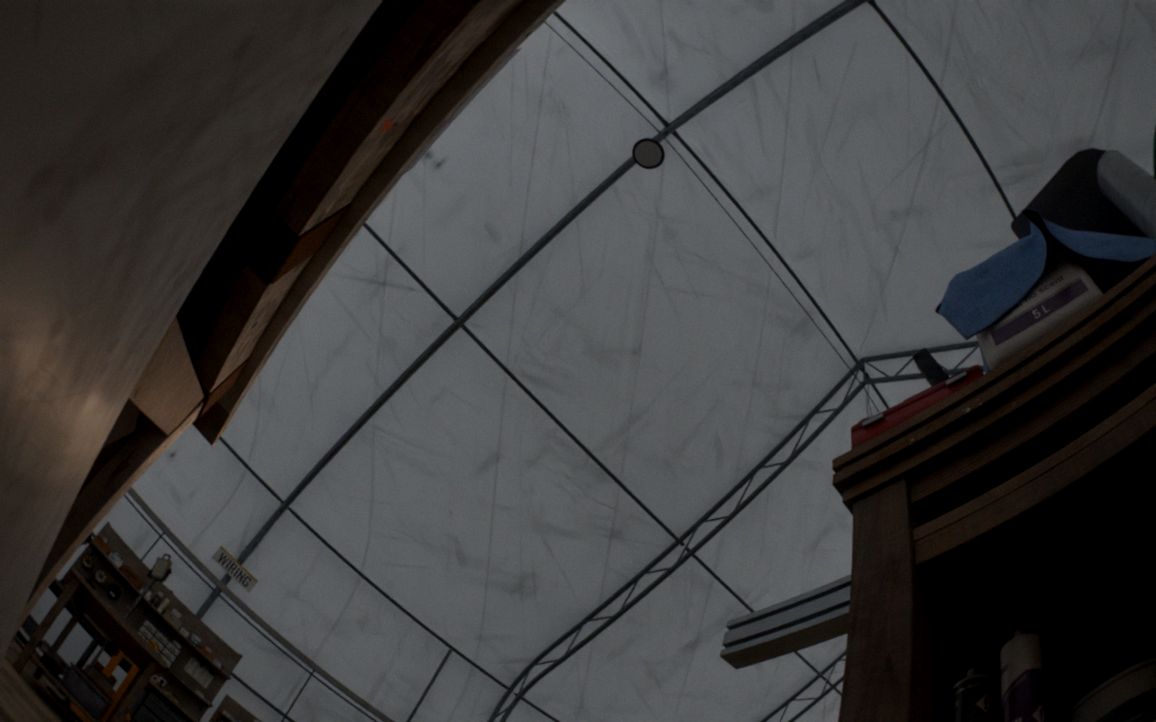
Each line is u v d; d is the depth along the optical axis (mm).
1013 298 631
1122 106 2817
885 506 609
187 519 6095
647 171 7020
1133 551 456
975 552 533
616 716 8408
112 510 5407
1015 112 3813
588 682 8240
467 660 7525
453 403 7283
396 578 7497
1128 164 620
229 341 683
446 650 7591
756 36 5222
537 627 7972
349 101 469
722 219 7223
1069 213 811
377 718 6503
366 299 6942
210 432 986
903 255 6035
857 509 642
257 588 6342
